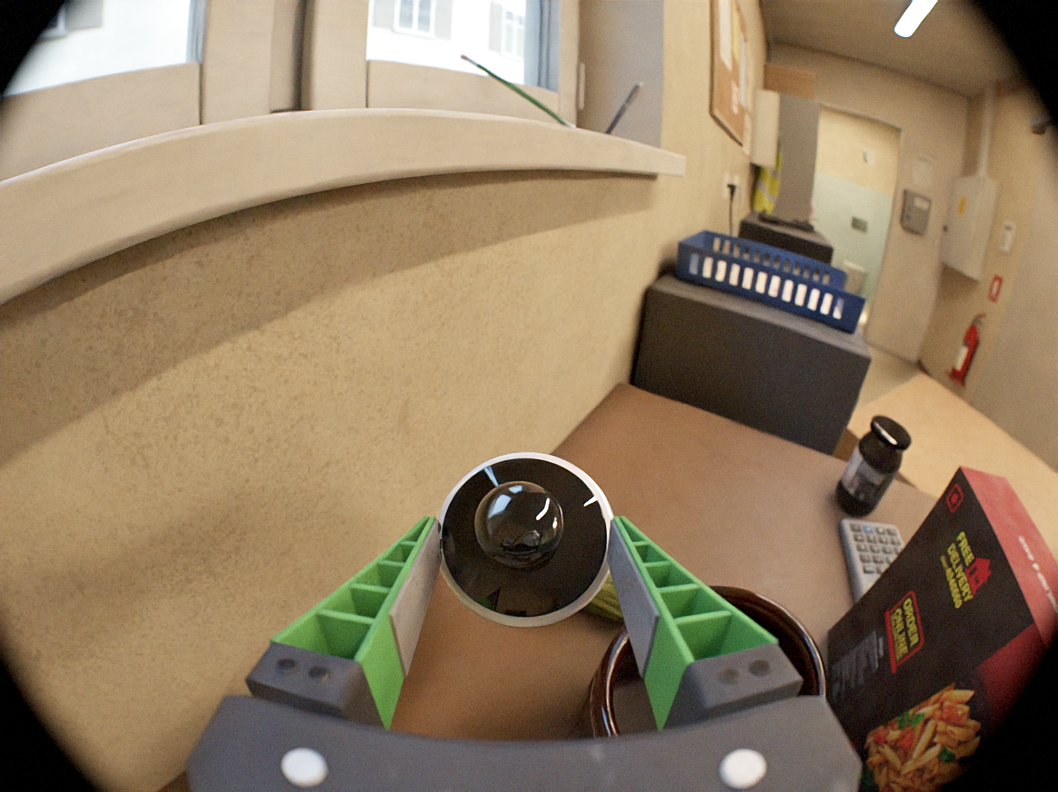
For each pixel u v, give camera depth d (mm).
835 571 329
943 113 1579
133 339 116
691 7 522
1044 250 799
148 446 131
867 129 3267
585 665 280
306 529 229
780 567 348
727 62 803
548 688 263
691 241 736
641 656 84
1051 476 574
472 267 294
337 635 74
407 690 253
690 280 668
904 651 149
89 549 103
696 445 533
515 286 347
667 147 576
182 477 150
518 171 299
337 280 204
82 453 100
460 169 195
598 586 135
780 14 1699
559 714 242
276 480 202
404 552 114
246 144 102
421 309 265
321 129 124
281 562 215
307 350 201
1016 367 1041
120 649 112
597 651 292
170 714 136
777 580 335
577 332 480
